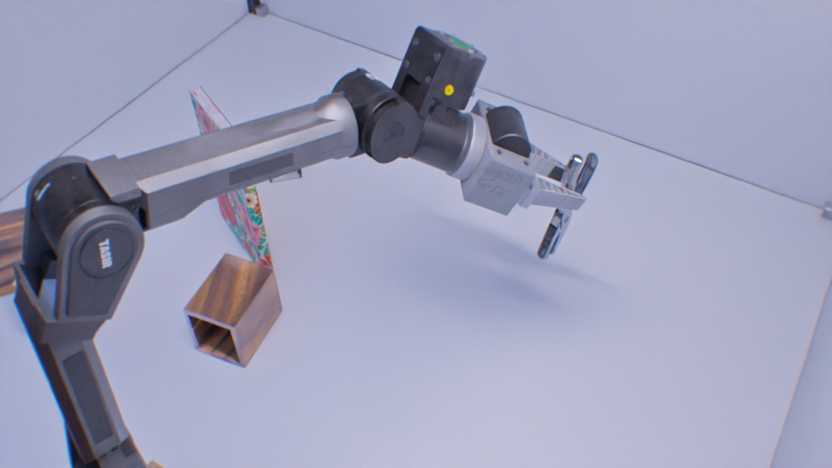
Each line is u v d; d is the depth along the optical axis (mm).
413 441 958
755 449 934
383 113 723
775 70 1115
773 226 1174
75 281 590
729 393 986
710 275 1116
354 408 993
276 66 1504
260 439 968
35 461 960
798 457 640
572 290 1107
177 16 1476
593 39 1248
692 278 1113
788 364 1011
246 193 1045
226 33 1589
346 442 961
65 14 1273
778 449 898
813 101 1110
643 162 1281
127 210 612
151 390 1023
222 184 658
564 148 1312
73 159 627
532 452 942
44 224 601
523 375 1016
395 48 1494
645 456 933
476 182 817
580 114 1344
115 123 1405
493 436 959
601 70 1272
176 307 1114
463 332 1065
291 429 976
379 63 1498
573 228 1188
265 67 1504
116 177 613
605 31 1229
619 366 1019
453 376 1019
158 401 1011
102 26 1341
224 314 1000
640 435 952
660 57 1202
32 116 1281
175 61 1508
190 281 1146
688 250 1149
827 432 514
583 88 1310
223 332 1071
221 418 990
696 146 1254
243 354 1024
